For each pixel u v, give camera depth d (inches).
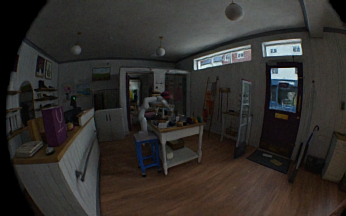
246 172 67.32
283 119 78.05
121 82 121.68
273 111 85.20
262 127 95.41
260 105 95.15
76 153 31.25
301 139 64.95
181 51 151.39
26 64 26.91
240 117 79.15
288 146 75.00
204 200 48.27
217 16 66.05
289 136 74.15
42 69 56.20
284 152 77.60
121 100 125.62
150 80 178.15
